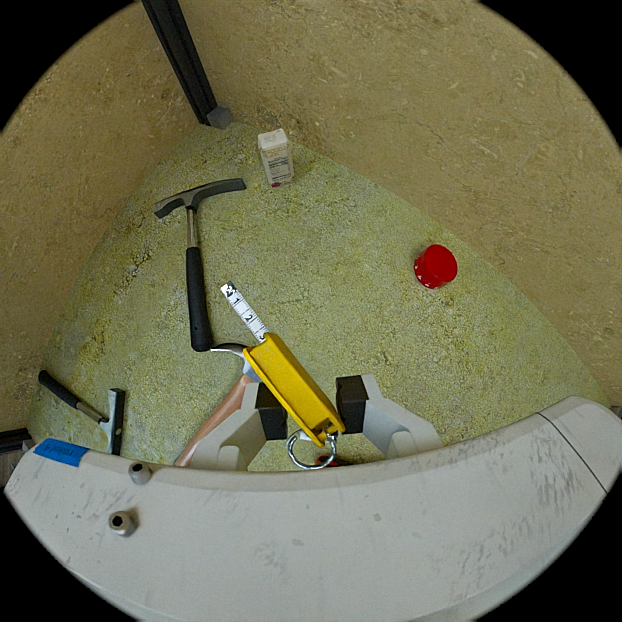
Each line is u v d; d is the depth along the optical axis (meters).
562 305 0.299
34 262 0.283
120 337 0.381
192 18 0.191
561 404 0.051
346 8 0.134
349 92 0.257
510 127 0.163
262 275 0.387
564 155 0.135
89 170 0.301
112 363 0.374
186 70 0.289
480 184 0.262
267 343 0.076
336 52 0.202
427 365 0.357
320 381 0.360
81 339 0.384
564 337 0.346
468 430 0.337
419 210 0.397
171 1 0.143
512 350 0.353
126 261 0.403
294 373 0.073
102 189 0.353
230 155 0.429
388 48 0.166
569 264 0.233
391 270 0.382
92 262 0.408
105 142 0.293
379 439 0.081
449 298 0.372
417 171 0.322
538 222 0.233
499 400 0.341
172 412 0.359
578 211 0.168
